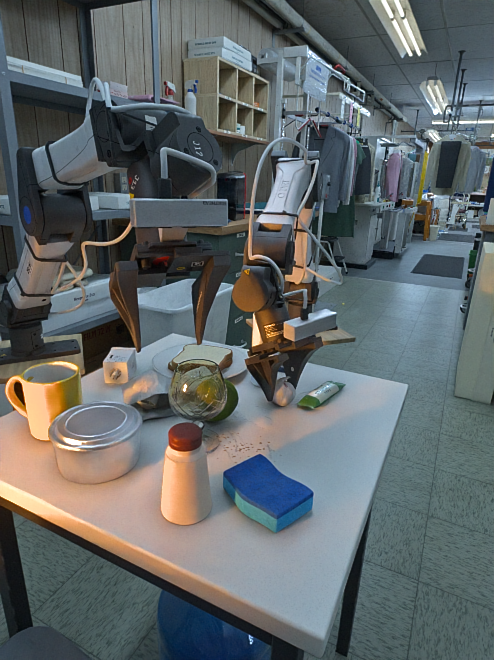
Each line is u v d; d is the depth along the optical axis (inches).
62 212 26.14
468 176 296.90
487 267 85.71
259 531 19.56
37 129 73.06
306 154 30.14
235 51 104.67
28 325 34.60
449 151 226.66
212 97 102.10
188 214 15.97
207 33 109.99
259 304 25.70
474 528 59.18
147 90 94.57
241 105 113.82
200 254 17.93
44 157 24.19
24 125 70.87
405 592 49.60
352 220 185.43
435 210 396.77
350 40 174.32
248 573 17.47
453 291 189.65
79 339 39.82
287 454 25.09
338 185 161.09
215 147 17.97
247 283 25.80
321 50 165.09
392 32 154.56
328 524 20.09
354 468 24.07
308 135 149.79
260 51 128.59
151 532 19.31
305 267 38.03
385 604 48.11
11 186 54.13
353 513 20.81
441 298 177.40
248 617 16.50
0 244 70.82
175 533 19.30
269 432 27.20
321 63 121.48
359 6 139.87
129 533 19.21
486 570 52.79
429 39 169.87
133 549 18.59
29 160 24.66
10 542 27.53
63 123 77.32
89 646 42.84
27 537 55.30
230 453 25.01
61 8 73.04
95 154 20.30
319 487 22.49
